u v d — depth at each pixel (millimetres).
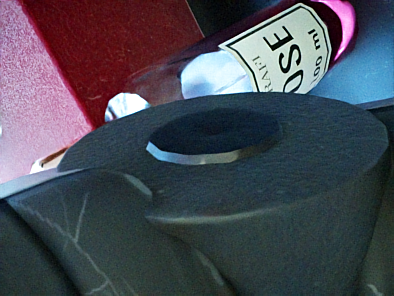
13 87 257
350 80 240
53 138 257
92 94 231
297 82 192
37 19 219
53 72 227
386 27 217
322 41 200
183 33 271
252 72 170
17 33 229
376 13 216
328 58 207
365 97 239
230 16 265
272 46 180
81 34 231
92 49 234
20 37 229
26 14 218
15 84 254
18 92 256
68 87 226
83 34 232
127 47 247
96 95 232
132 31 250
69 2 230
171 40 265
